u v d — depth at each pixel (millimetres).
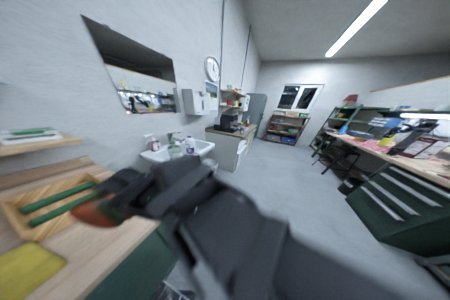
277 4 1229
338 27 1472
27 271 202
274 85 2907
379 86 2237
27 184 391
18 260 210
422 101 1417
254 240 62
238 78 1824
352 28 1392
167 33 657
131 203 151
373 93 2222
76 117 456
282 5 1236
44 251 229
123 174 164
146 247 355
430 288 666
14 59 320
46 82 374
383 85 2211
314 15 1325
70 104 432
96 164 538
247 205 90
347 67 2267
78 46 406
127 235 273
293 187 1450
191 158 131
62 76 397
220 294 578
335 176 1804
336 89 2499
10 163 364
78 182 401
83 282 199
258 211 82
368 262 761
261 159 2174
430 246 755
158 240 403
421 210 722
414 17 1237
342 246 841
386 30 1450
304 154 2641
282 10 1297
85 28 407
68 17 372
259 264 50
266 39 1860
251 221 75
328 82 2489
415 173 808
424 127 902
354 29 1402
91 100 477
